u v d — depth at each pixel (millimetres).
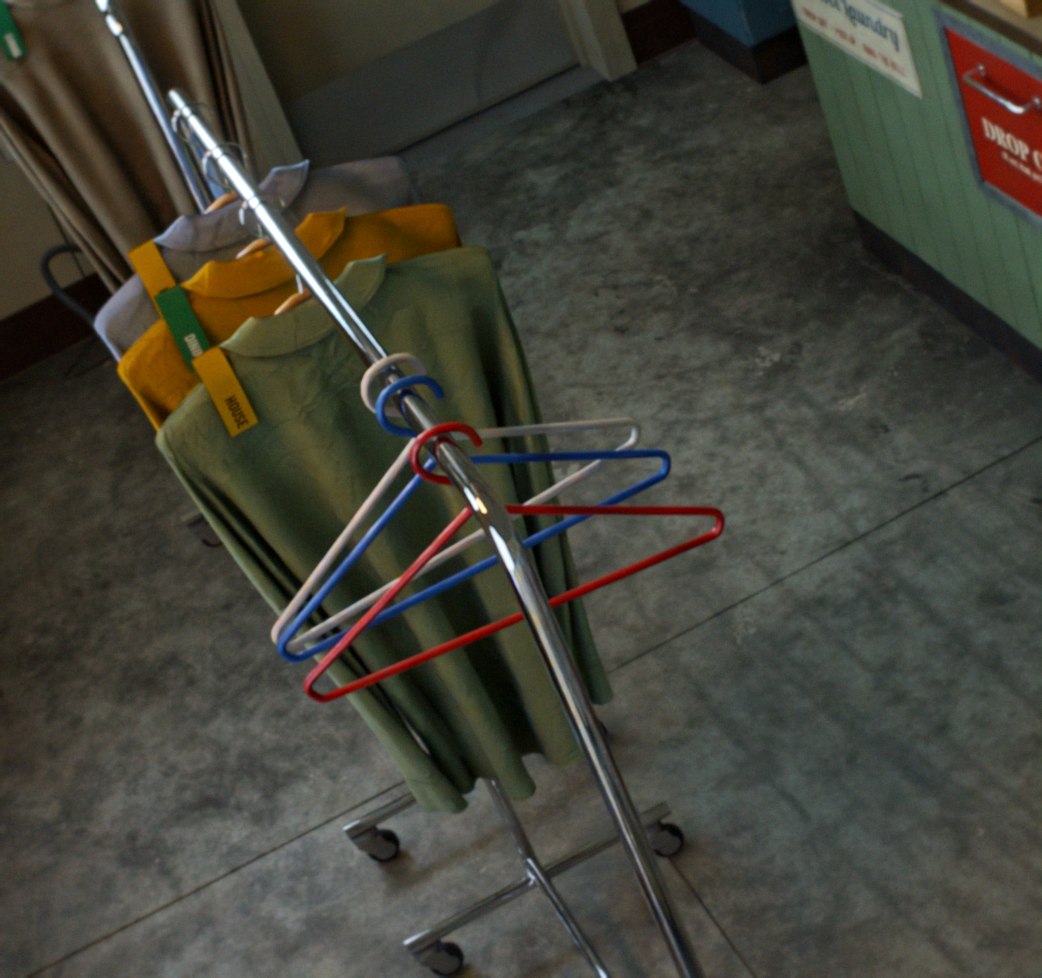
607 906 3636
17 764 4425
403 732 2733
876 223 4764
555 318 5098
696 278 5045
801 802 3682
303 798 4080
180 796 4192
